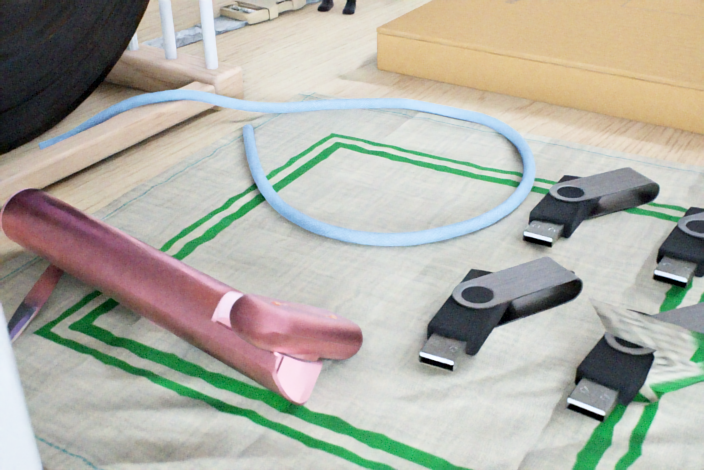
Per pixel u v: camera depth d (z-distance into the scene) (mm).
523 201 400
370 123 478
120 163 447
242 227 386
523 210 393
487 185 414
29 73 461
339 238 372
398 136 462
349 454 269
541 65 489
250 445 273
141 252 322
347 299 339
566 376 296
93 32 488
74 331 325
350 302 337
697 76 456
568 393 289
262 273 355
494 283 325
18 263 366
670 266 337
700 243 347
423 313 329
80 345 318
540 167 428
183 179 427
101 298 343
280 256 365
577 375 286
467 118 476
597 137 458
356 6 664
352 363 306
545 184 414
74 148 426
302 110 492
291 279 351
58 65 474
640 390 289
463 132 465
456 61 517
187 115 480
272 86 531
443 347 299
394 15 643
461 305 316
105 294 331
